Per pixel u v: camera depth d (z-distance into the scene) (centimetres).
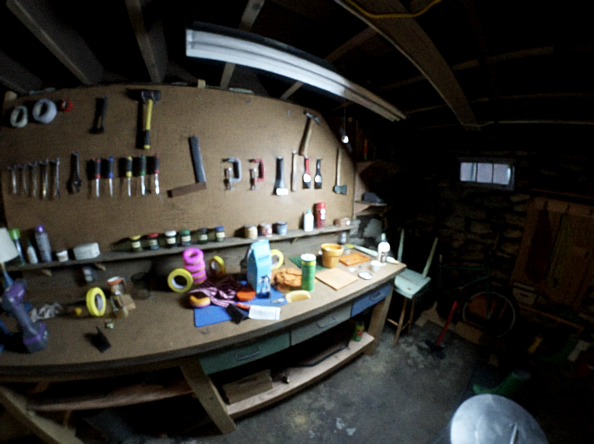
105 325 43.0
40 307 33.6
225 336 54.0
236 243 99.0
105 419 35.6
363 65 94.3
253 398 77.3
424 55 50.2
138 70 64.6
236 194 103.1
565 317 66.7
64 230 50.7
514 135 94.5
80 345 30.4
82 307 46.1
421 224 245.2
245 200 106.8
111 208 65.5
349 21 49.7
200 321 58.6
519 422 22.9
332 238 152.8
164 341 45.8
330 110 129.6
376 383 105.8
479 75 64.3
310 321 77.3
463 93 67.8
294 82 91.1
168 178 80.3
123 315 50.3
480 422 30.9
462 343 127.1
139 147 68.1
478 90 68.1
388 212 204.2
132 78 64.3
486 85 48.8
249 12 38.0
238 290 80.6
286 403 92.5
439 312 179.9
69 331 32.6
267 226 108.8
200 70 85.6
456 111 89.8
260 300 76.6
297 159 120.0
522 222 127.4
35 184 36.1
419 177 235.0
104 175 60.4
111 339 38.5
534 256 107.8
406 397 90.0
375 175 168.6
